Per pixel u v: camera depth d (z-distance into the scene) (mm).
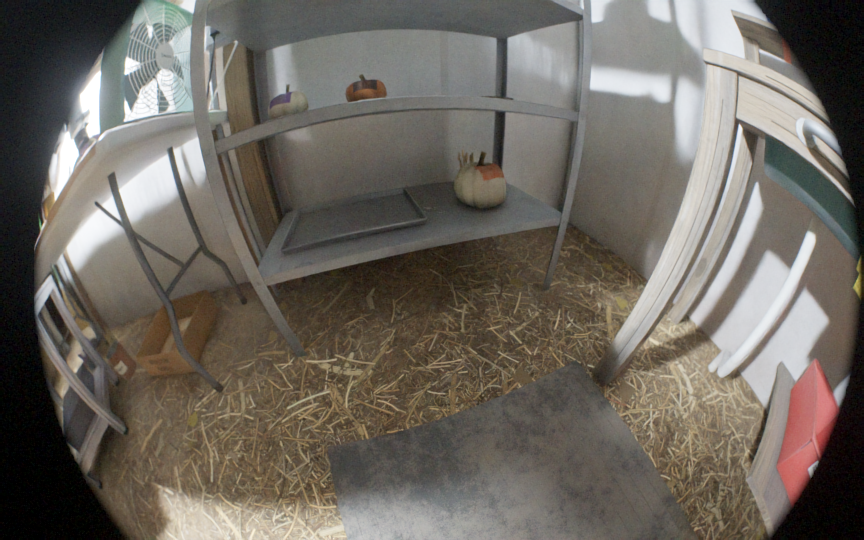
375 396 569
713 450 302
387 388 589
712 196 224
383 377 614
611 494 326
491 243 1153
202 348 611
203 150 267
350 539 282
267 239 752
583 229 1240
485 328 749
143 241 341
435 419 525
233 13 146
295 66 531
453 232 606
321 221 682
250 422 458
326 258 524
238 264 856
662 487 293
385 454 448
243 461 367
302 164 762
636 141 764
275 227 742
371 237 594
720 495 180
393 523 324
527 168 1112
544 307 814
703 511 177
